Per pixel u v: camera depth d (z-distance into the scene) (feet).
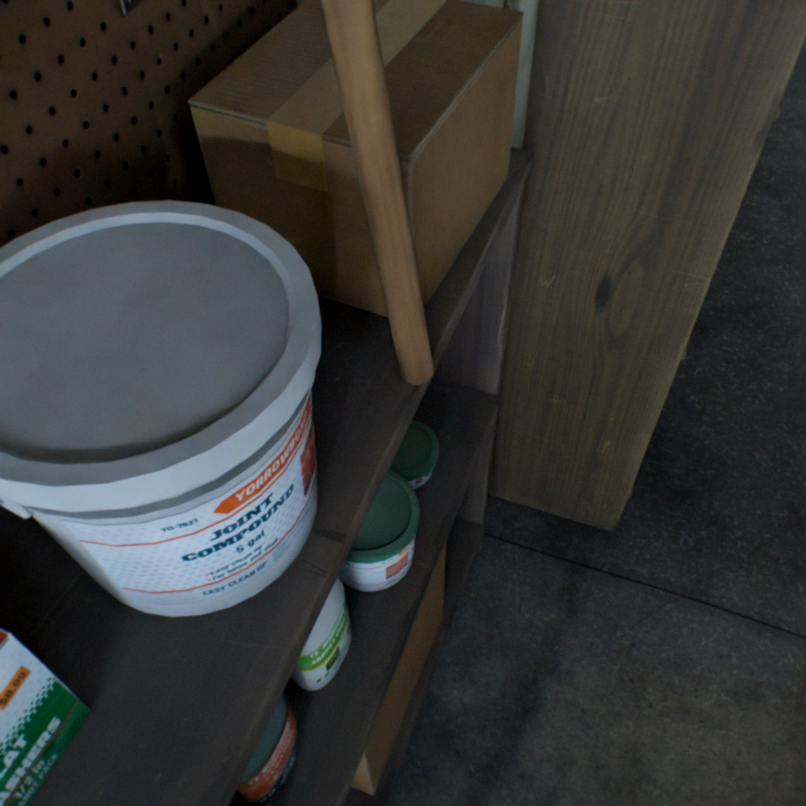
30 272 1.477
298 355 1.313
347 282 2.207
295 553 1.750
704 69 2.742
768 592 4.833
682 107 2.868
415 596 3.102
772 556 4.987
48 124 1.805
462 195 2.255
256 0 2.476
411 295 1.835
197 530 1.391
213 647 1.638
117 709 1.562
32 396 1.282
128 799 1.458
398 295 1.826
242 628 1.663
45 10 1.713
